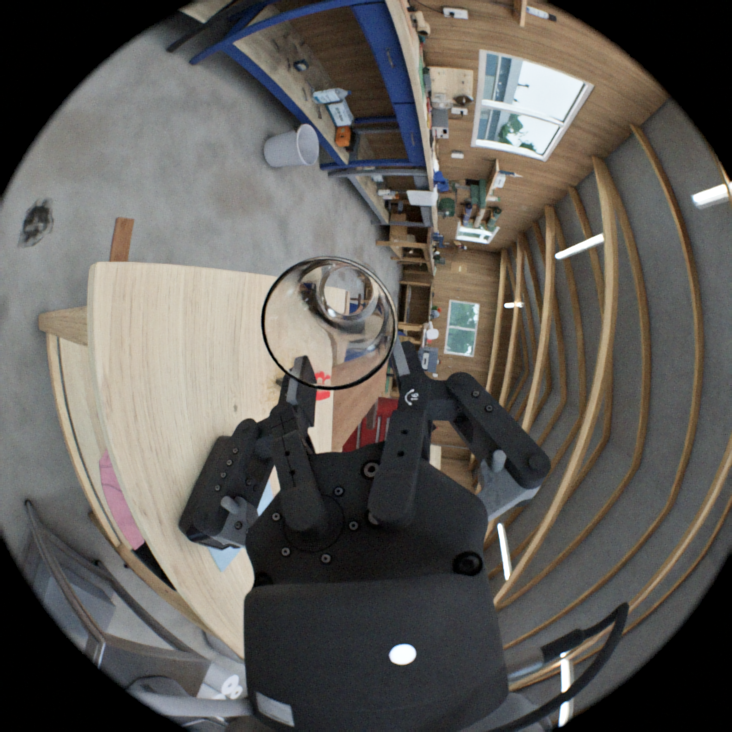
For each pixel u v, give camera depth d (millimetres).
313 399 153
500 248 5759
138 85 250
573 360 3504
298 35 596
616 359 2236
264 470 122
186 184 788
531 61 585
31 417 298
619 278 1862
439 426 7559
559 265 3280
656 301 1337
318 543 74
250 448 113
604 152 1153
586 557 1778
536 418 4860
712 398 688
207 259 1057
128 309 146
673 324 1151
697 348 817
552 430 4051
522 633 1729
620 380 2186
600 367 1706
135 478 156
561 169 1798
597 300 2449
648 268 1332
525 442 83
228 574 269
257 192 1258
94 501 398
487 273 6465
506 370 4828
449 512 74
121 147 396
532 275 4392
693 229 585
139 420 166
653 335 1475
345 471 94
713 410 666
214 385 260
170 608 724
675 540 724
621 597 914
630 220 1347
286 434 106
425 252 4177
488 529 3873
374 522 75
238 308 282
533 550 2137
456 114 1489
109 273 121
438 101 1197
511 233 4459
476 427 99
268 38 466
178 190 762
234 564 286
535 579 2239
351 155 1935
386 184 3041
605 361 1684
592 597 1271
